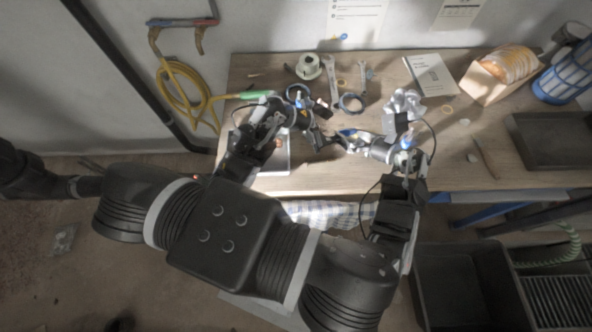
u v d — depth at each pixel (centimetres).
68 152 168.6
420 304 117.6
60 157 171.9
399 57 97.9
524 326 111.5
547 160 77.1
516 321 115.0
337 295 25.7
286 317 88.9
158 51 86.2
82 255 143.3
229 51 100.5
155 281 137.1
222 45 97.9
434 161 77.5
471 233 148.0
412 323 128.0
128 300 133.1
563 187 82.0
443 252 137.0
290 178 75.1
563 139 80.5
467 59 97.3
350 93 87.2
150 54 100.6
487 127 83.0
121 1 81.9
